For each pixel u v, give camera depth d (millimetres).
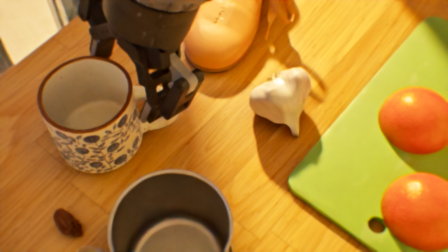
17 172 597
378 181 585
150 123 607
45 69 664
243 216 573
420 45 675
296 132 613
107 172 598
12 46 1758
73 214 574
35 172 597
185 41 657
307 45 685
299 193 578
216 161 605
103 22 553
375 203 573
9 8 1834
